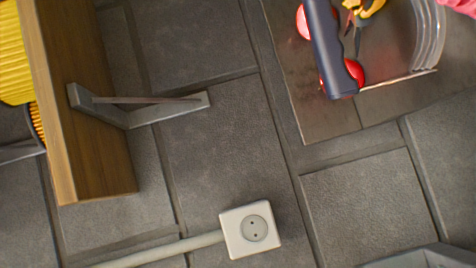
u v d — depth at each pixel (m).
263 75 0.669
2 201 0.642
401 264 0.596
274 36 0.649
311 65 0.642
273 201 0.636
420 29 0.379
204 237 0.608
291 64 0.642
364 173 0.640
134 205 0.638
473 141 0.644
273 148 0.647
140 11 0.683
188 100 0.618
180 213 0.640
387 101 0.511
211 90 0.662
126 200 0.640
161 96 0.667
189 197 0.639
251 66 0.667
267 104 0.657
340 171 0.640
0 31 0.438
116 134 0.593
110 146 0.546
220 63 0.668
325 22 0.345
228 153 0.647
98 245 0.631
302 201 0.640
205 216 0.634
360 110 0.617
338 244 0.625
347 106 0.632
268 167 0.643
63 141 0.401
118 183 0.536
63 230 0.635
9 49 0.434
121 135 0.620
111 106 0.563
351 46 0.581
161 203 0.638
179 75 0.666
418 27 0.379
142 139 0.652
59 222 0.641
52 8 0.468
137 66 0.672
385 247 0.623
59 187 0.394
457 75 0.352
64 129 0.405
